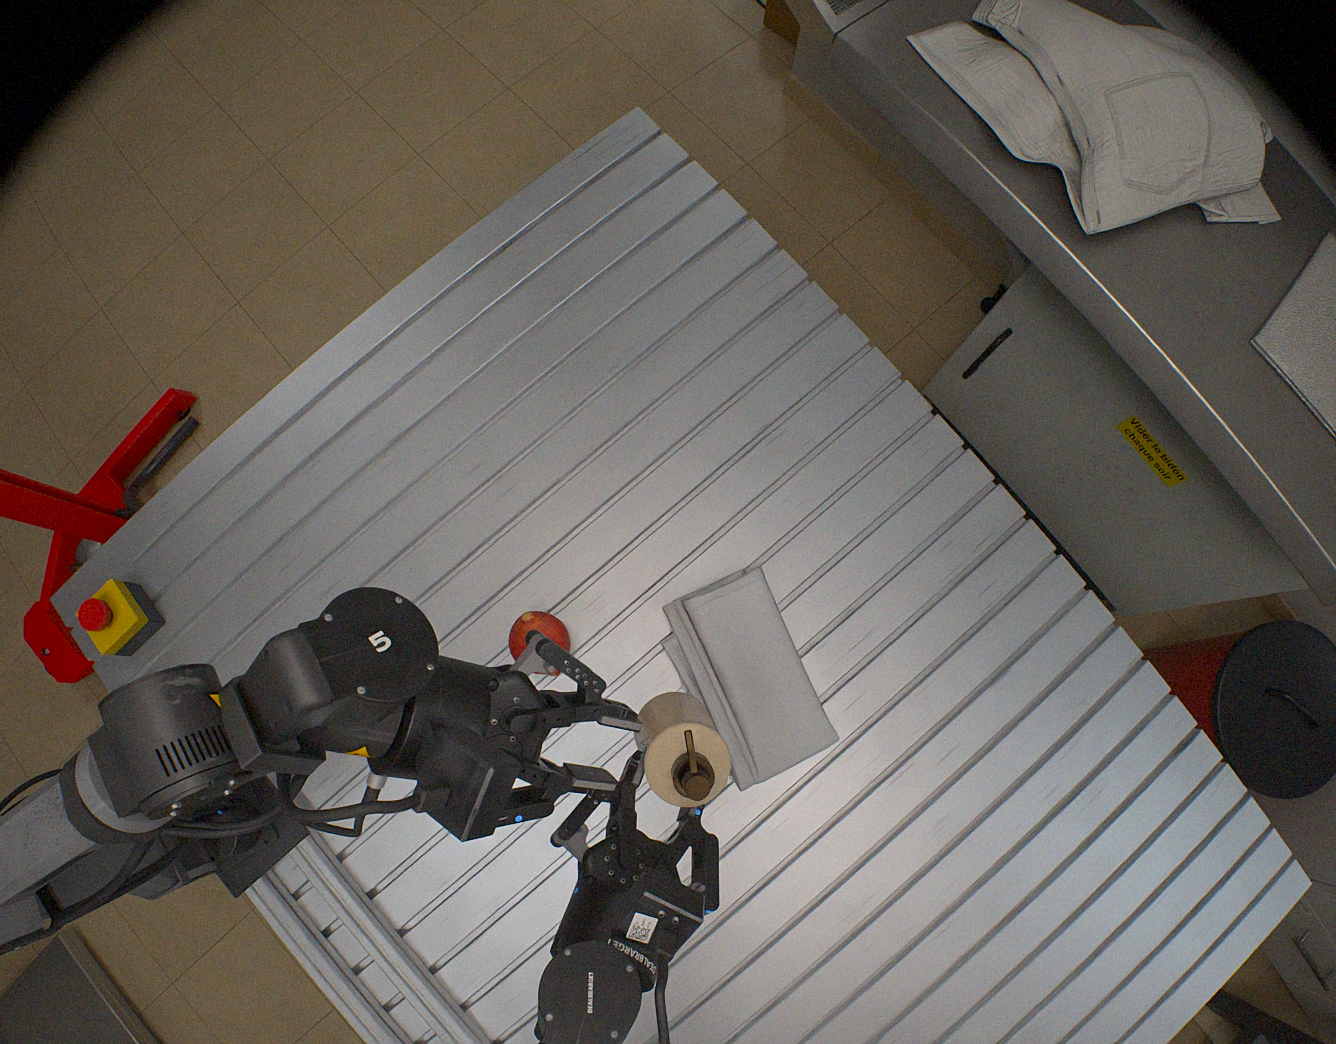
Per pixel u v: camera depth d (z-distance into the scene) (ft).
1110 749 2.754
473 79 5.607
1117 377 3.214
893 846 2.725
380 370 2.862
